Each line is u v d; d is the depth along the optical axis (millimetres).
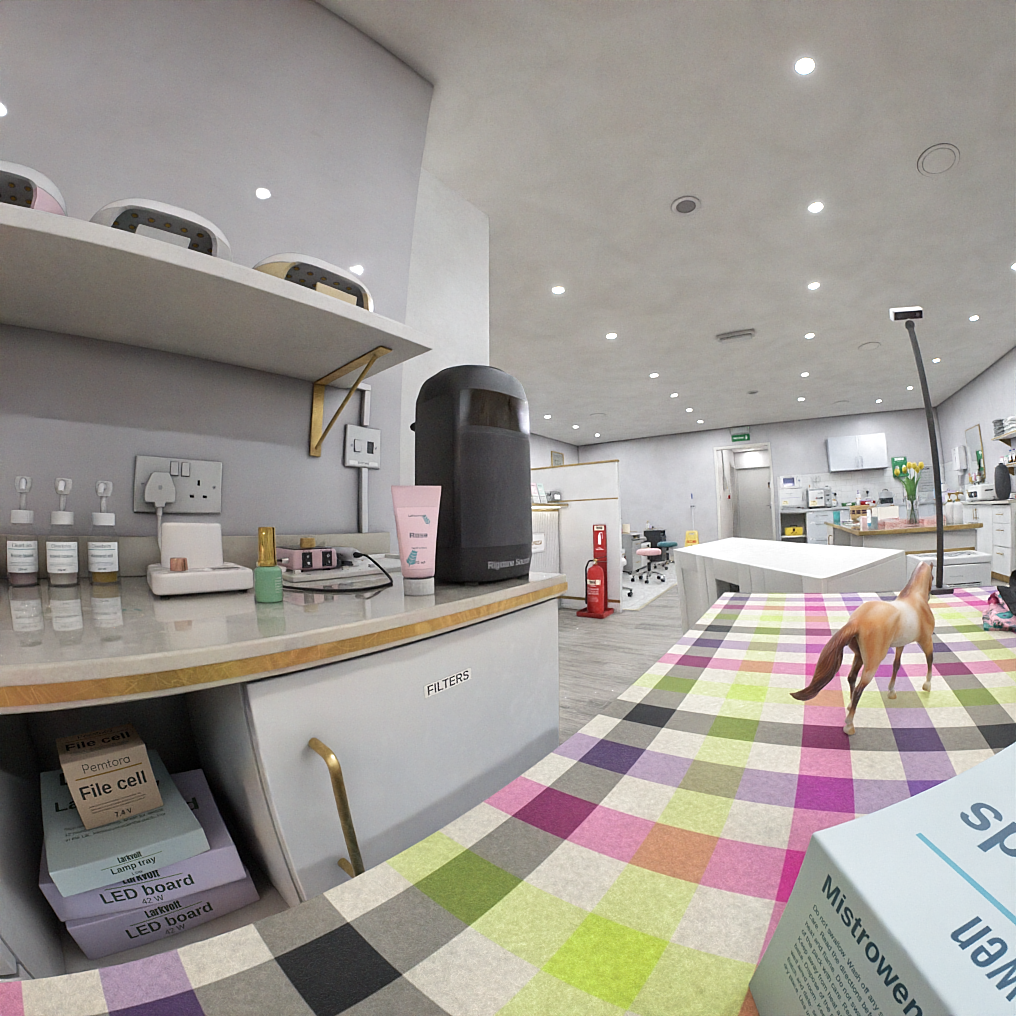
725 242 1914
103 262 256
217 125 489
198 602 330
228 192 543
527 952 121
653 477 7707
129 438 446
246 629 261
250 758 243
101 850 146
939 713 241
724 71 866
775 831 183
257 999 66
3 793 121
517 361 3877
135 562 434
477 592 457
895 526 1781
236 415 598
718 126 1132
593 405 5522
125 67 288
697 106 1053
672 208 1682
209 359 550
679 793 251
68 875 105
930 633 280
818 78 768
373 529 826
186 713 458
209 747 363
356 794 287
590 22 755
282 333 509
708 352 3560
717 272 2231
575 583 3992
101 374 404
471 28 780
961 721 213
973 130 627
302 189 675
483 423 518
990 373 2787
